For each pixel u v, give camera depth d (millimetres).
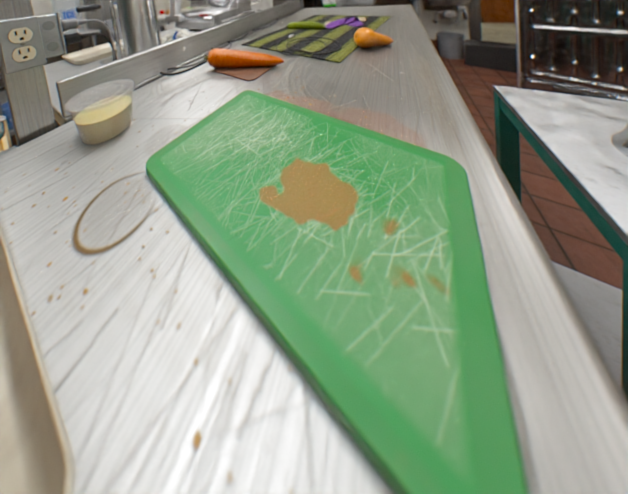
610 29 1161
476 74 2014
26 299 188
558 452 106
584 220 859
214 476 110
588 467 102
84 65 895
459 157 270
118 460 117
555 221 867
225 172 276
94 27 2469
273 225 209
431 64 522
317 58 647
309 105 419
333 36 847
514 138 583
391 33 804
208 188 257
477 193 226
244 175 268
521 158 1147
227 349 149
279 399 129
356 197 226
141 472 113
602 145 396
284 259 183
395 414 114
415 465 102
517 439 105
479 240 180
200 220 223
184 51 771
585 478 100
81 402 136
